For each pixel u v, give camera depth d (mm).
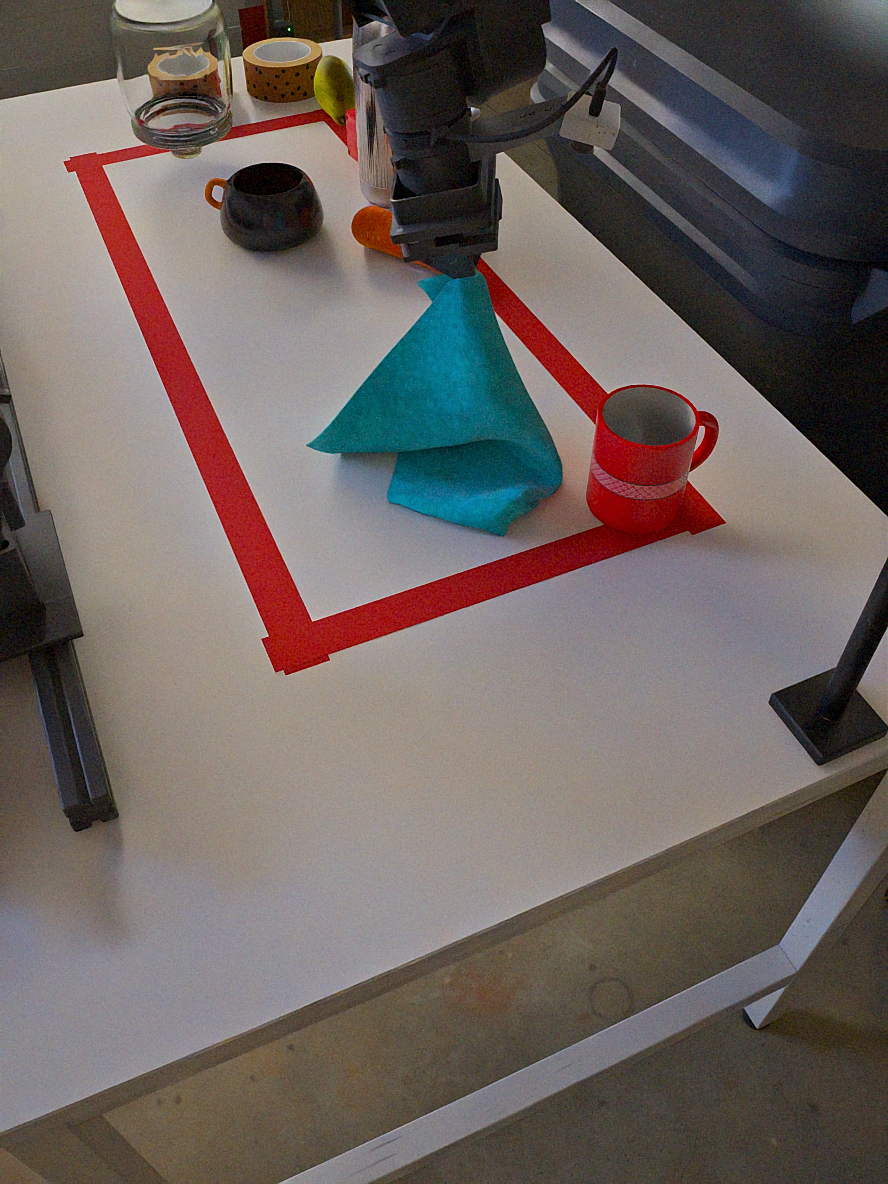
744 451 915
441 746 706
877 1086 1272
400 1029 1322
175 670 748
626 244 1274
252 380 981
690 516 858
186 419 941
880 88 911
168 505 865
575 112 644
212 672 747
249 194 1100
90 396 965
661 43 1051
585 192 1316
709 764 697
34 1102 549
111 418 943
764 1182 1199
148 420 941
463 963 1382
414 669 750
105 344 1021
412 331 807
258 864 646
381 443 885
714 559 825
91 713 714
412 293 1084
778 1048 1305
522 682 743
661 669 751
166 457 906
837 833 1513
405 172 682
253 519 854
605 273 1112
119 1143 719
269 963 603
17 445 871
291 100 1408
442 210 679
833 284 952
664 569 818
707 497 874
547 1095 1065
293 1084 1275
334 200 1220
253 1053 1300
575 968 1377
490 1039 1314
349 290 1087
